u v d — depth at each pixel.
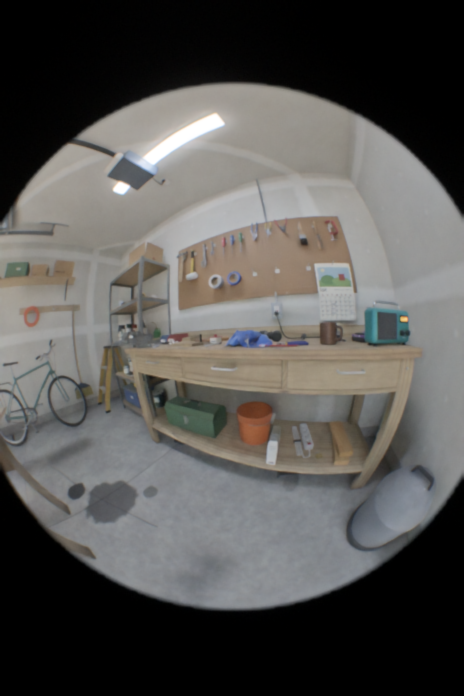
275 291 1.046
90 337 1.645
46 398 0.838
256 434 0.846
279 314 1.028
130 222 1.249
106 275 1.782
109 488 0.466
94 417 1.283
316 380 0.519
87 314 1.568
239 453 0.799
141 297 1.177
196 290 1.328
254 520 0.432
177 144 0.346
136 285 1.775
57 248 0.783
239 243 1.100
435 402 0.226
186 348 0.753
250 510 0.506
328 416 1.002
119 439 1.034
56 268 0.805
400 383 0.352
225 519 0.448
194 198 1.154
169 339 1.281
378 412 0.798
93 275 1.552
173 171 0.677
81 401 1.404
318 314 0.964
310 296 0.969
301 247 0.906
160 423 1.118
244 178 0.895
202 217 1.225
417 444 0.261
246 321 1.198
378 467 0.486
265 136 0.327
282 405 1.160
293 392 0.563
